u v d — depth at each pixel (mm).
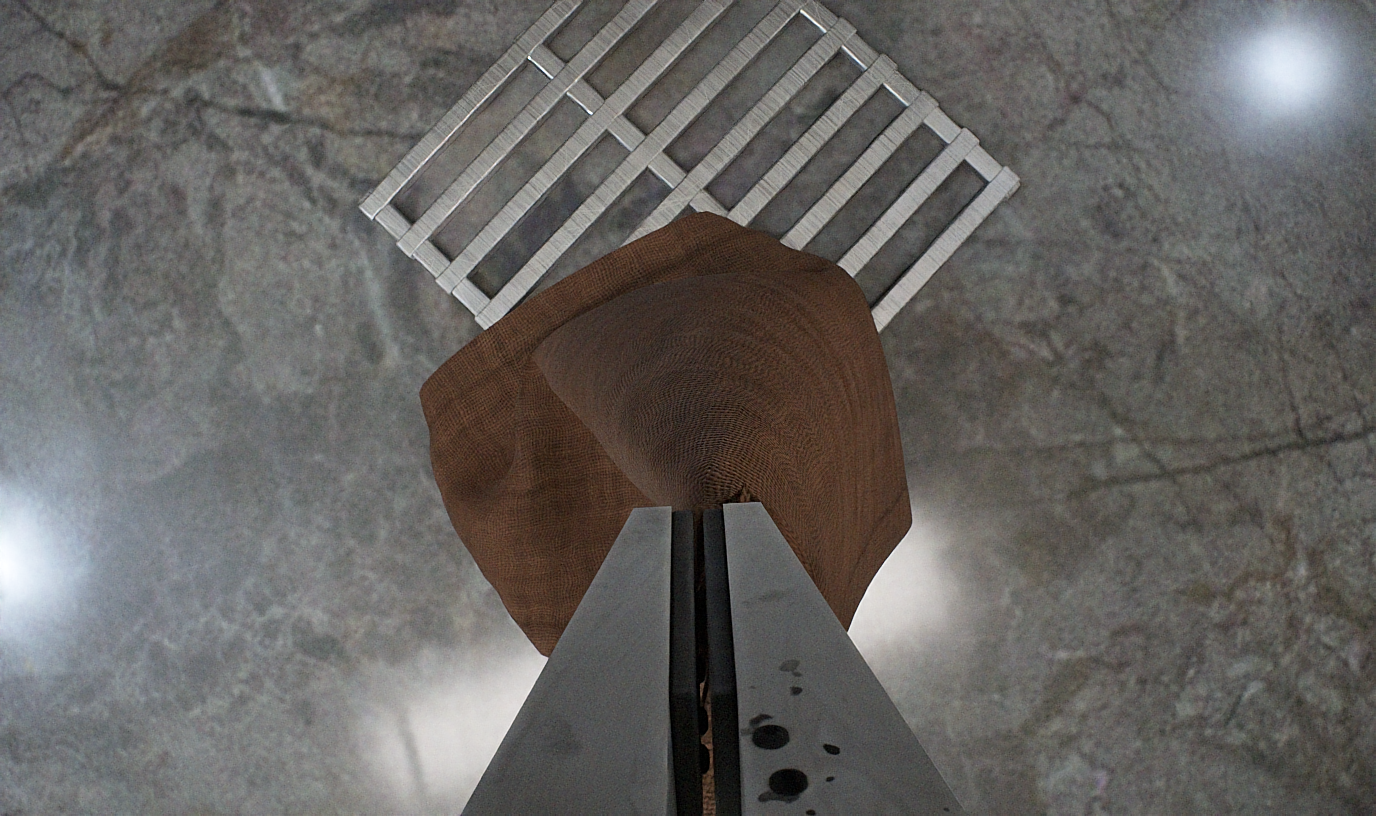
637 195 321
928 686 316
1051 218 319
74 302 322
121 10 324
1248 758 314
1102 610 316
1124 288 318
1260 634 315
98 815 317
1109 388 318
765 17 317
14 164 323
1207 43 320
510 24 322
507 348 314
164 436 320
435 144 317
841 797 74
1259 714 314
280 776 317
